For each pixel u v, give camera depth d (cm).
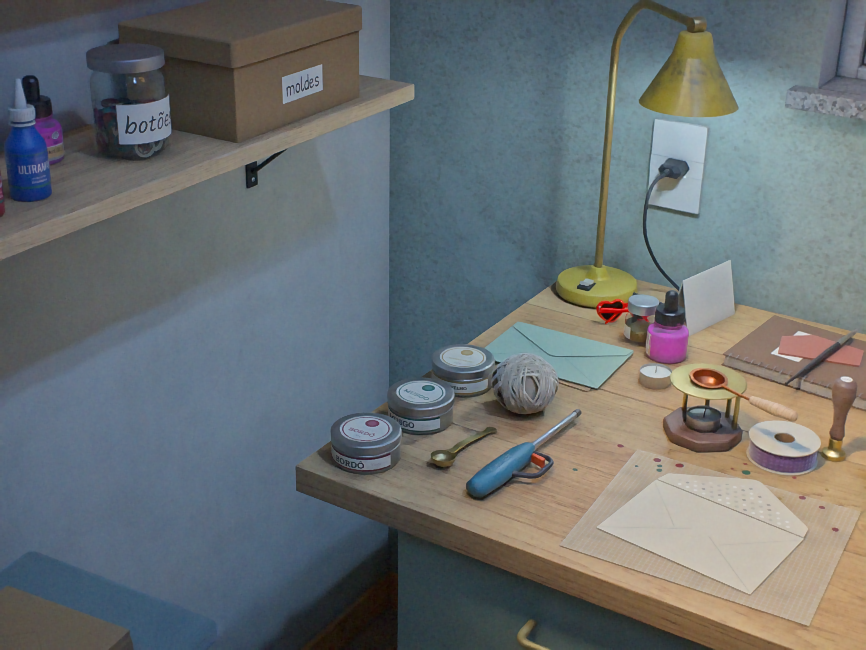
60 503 152.4
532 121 180.6
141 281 155.2
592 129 176.0
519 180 185.2
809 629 109.0
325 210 185.1
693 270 175.3
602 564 117.0
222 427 176.4
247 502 186.0
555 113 178.2
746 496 127.5
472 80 183.5
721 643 110.5
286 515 195.8
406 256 201.5
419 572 129.7
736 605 111.9
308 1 150.8
